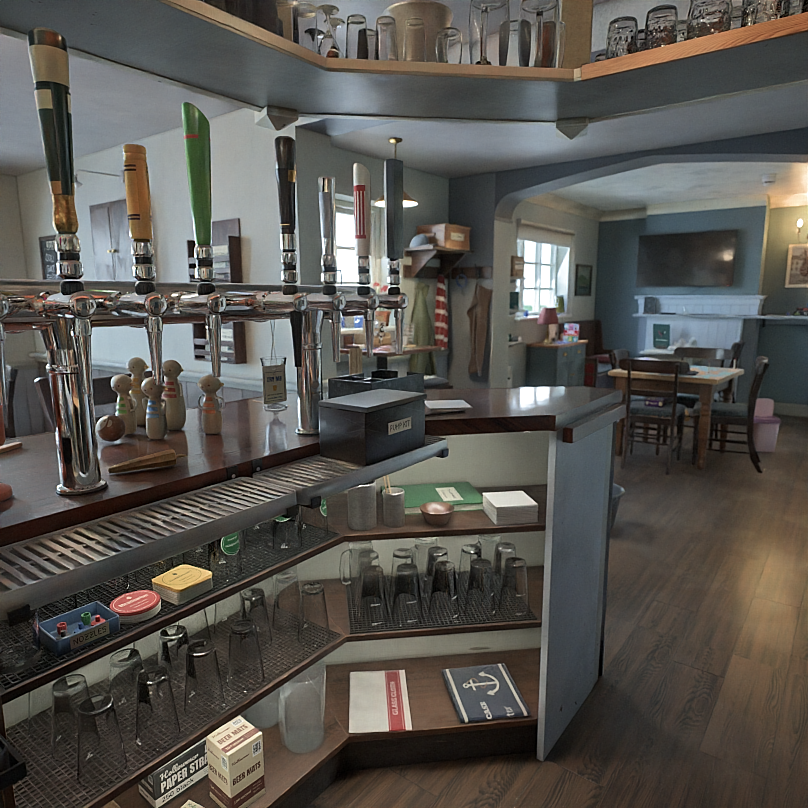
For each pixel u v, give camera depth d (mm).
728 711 2050
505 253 5166
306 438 1380
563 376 6695
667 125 3581
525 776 1776
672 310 7423
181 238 3724
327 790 1729
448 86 1503
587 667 2093
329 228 1220
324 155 3203
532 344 6607
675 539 3497
